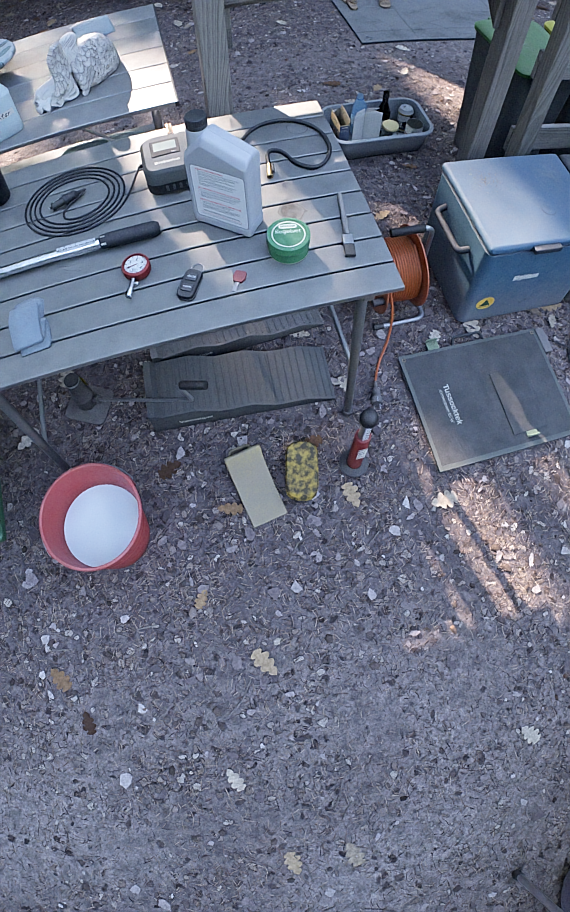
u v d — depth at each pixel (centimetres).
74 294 105.8
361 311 117.3
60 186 115.9
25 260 105.3
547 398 174.2
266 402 169.0
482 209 150.5
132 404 174.1
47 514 140.0
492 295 169.8
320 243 109.7
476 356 178.7
